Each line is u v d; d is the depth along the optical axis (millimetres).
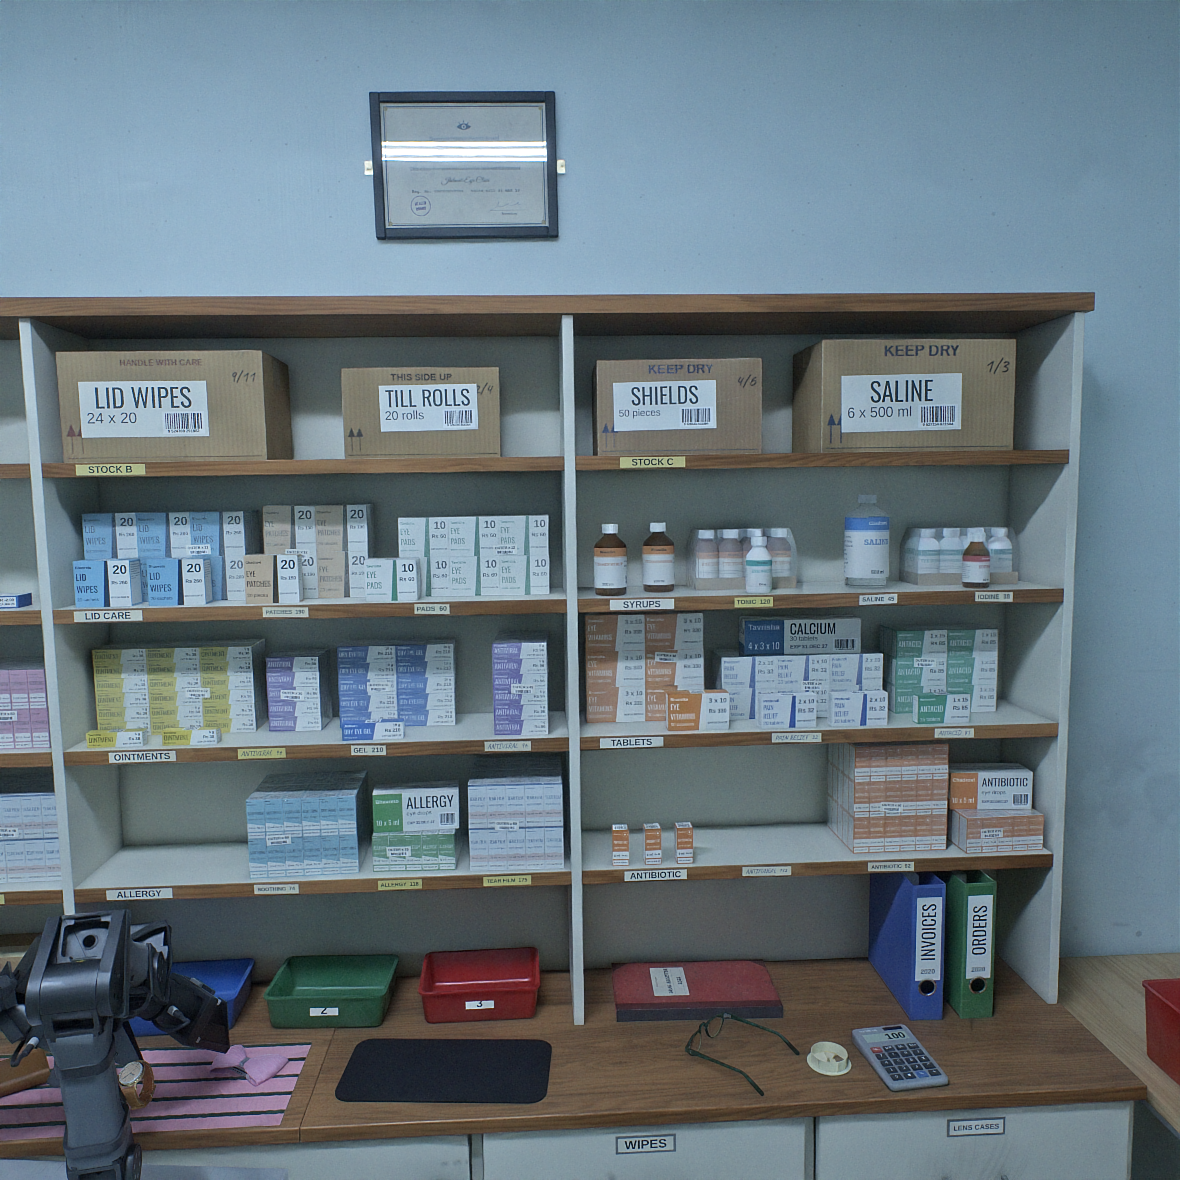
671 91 1715
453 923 1826
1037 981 1727
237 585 1632
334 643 1756
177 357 1515
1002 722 1651
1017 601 1612
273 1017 1646
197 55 1666
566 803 1812
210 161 1685
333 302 1488
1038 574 1695
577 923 1630
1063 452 1589
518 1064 1534
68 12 1647
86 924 1122
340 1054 1574
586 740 1597
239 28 1665
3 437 1686
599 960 1849
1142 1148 1992
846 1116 1448
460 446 1556
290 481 1721
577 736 1595
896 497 1784
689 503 1764
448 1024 1659
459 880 1611
